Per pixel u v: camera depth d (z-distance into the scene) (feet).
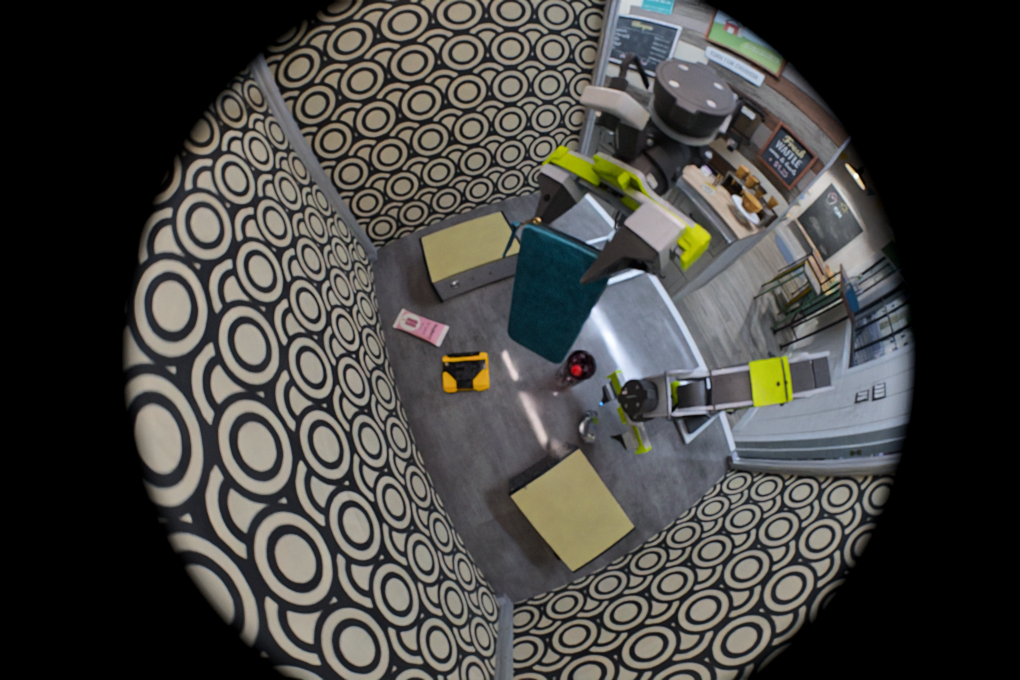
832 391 1.877
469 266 1.908
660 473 1.804
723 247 2.806
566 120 1.721
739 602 0.405
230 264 0.418
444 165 1.843
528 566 1.566
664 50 1.469
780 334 5.278
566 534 1.357
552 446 1.883
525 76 1.129
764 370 0.753
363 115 0.957
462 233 2.015
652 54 1.789
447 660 0.463
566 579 1.518
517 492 1.446
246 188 0.428
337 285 1.436
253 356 0.534
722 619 0.379
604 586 1.280
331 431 0.903
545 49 0.856
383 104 0.959
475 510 1.716
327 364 1.075
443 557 1.218
